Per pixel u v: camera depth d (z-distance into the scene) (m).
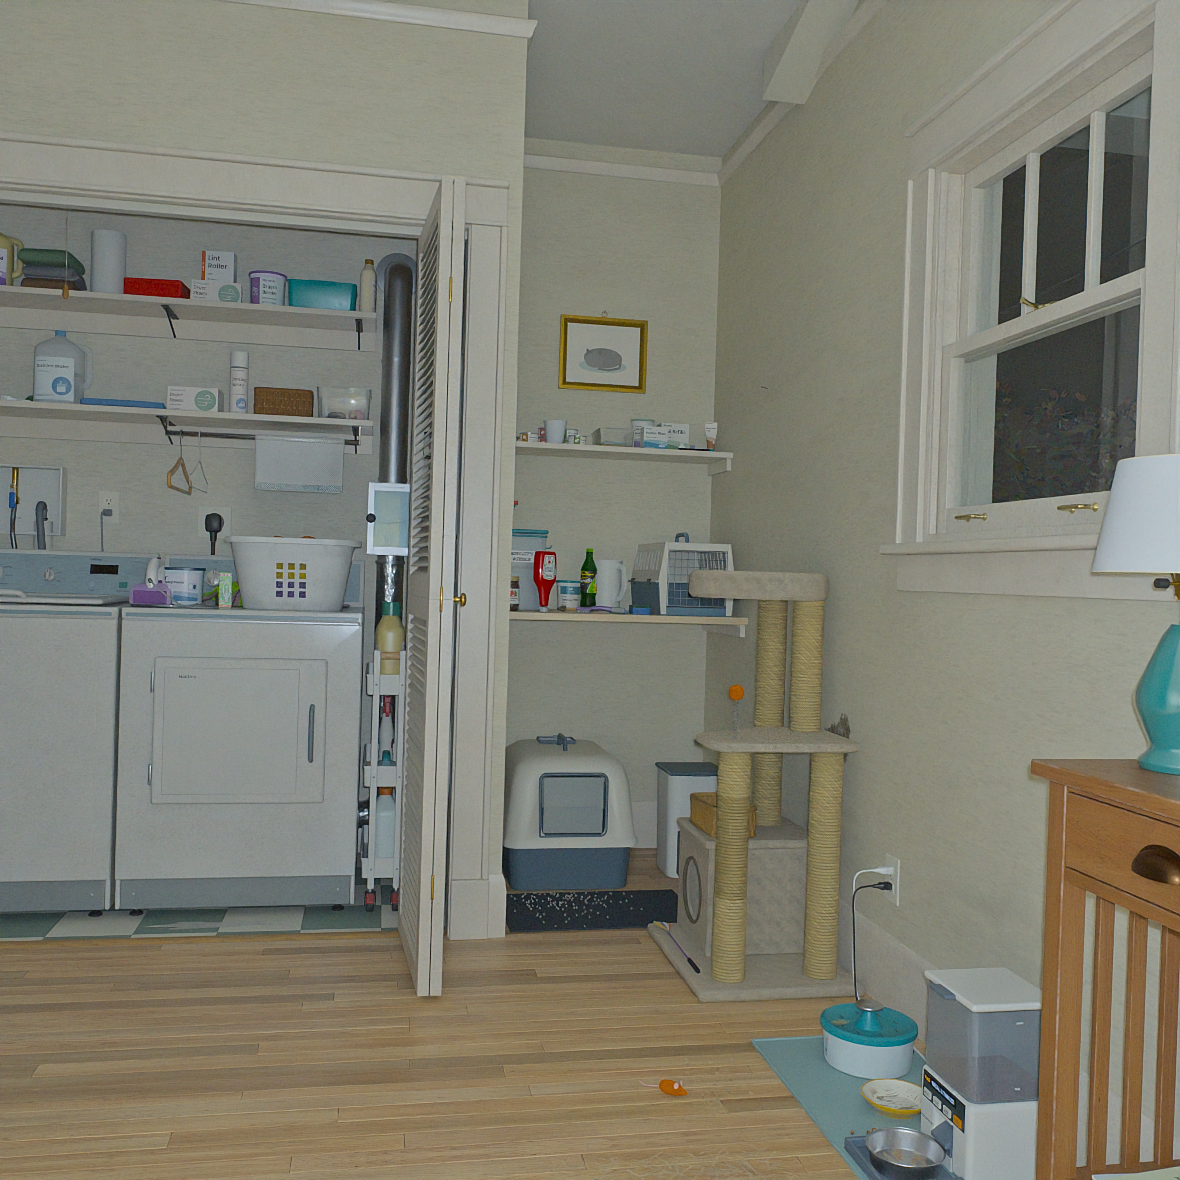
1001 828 2.312
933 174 2.672
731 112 3.962
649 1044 2.522
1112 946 1.629
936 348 2.651
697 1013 2.711
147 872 3.280
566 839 3.710
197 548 4.047
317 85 3.116
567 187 4.280
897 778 2.775
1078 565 2.058
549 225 4.269
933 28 2.705
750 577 2.966
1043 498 2.239
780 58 3.352
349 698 3.381
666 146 4.292
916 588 2.673
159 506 4.021
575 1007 2.724
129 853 3.270
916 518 2.681
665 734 4.383
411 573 3.172
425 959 2.728
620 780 3.771
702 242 4.382
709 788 3.936
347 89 3.131
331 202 3.110
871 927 2.879
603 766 3.772
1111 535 1.566
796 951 3.078
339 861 3.383
